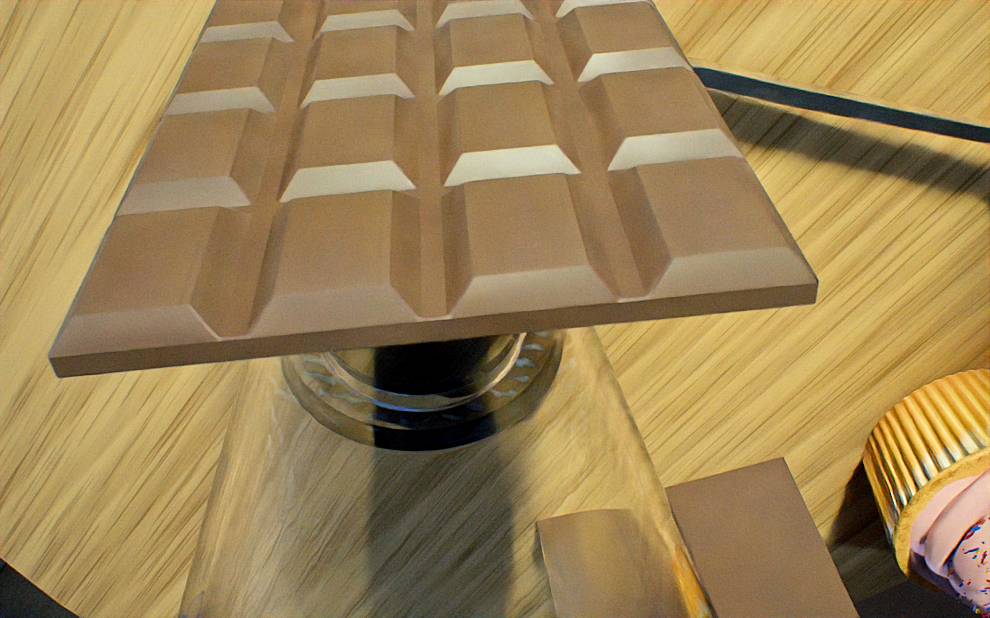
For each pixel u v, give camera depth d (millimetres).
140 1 188
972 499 244
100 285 92
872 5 204
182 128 119
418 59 138
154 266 94
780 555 259
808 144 222
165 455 259
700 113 112
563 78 129
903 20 206
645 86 119
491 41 134
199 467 263
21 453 254
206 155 113
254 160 115
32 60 193
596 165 110
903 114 209
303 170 108
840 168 227
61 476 260
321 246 95
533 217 96
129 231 100
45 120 200
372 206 100
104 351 89
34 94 197
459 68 128
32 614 1426
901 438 267
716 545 266
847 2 203
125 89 198
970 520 245
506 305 89
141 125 203
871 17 205
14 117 199
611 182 106
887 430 274
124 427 252
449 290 92
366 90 128
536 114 115
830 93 206
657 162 109
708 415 271
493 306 89
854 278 247
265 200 109
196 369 243
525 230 95
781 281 89
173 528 276
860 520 305
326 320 89
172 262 95
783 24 204
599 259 93
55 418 248
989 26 209
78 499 266
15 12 187
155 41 193
